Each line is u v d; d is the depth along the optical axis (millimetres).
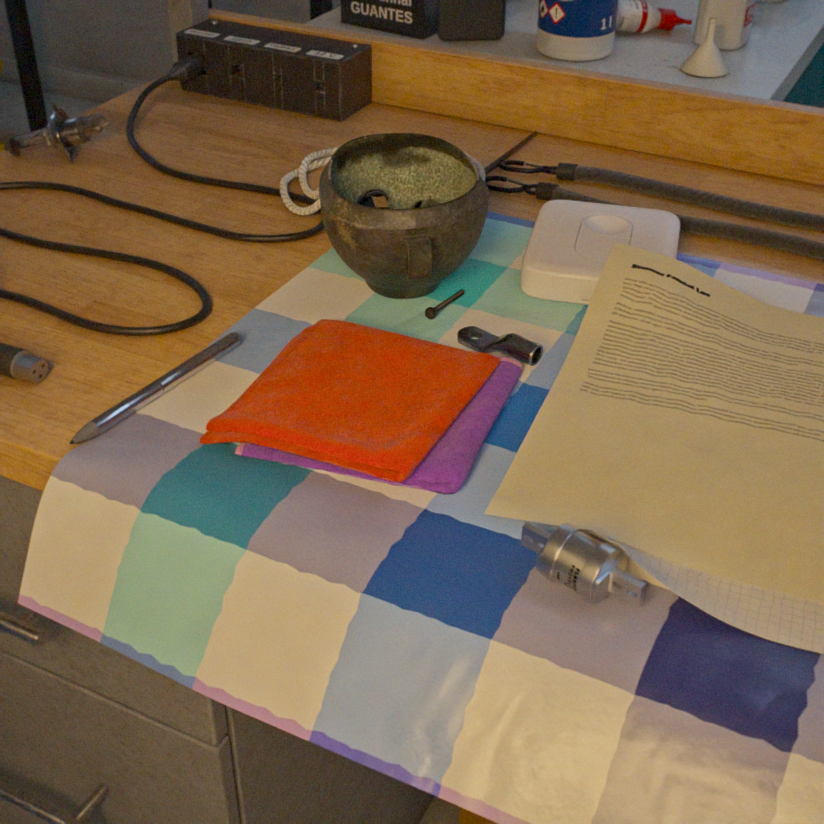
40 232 855
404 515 584
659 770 479
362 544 562
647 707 489
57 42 3555
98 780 870
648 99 965
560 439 640
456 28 1244
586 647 509
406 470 584
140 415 657
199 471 608
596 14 1170
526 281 770
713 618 524
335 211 721
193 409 662
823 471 616
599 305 738
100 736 831
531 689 505
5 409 662
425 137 804
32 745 892
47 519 612
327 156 981
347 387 654
